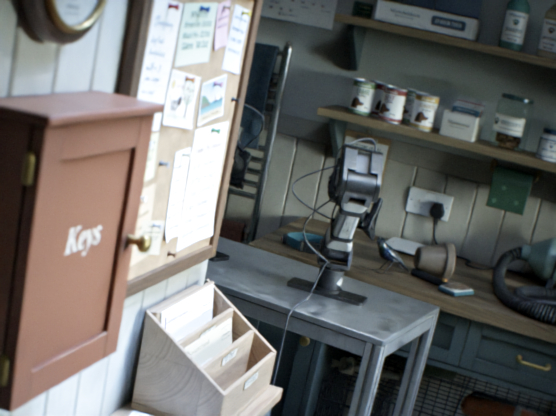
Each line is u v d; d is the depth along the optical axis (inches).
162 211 61.82
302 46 129.33
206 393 63.74
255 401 70.94
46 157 40.44
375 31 125.07
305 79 130.32
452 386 132.78
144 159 49.43
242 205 138.27
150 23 52.57
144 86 54.15
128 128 46.74
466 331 108.19
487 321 106.17
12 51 42.29
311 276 104.31
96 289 49.32
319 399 119.00
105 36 49.58
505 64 119.71
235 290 94.90
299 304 93.96
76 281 47.00
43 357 46.07
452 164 125.54
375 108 123.78
